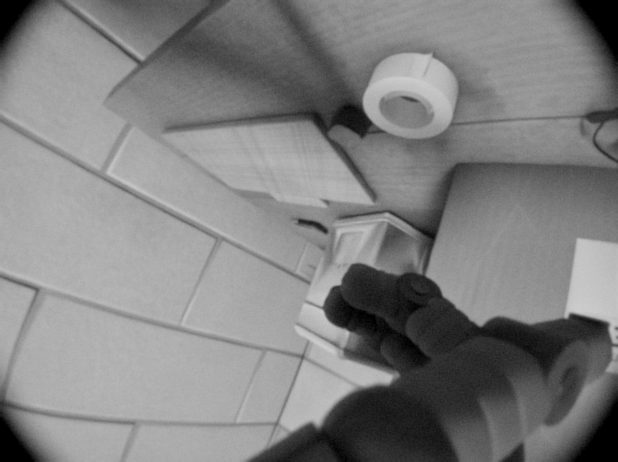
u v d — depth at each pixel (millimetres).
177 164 556
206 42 222
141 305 537
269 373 783
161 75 288
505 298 185
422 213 362
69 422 456
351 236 430
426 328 85
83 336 471
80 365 469
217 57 234
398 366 100
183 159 562
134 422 544
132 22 464
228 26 199
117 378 515
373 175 321
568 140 174
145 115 398
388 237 381
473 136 210
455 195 234
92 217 466
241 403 731
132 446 541
